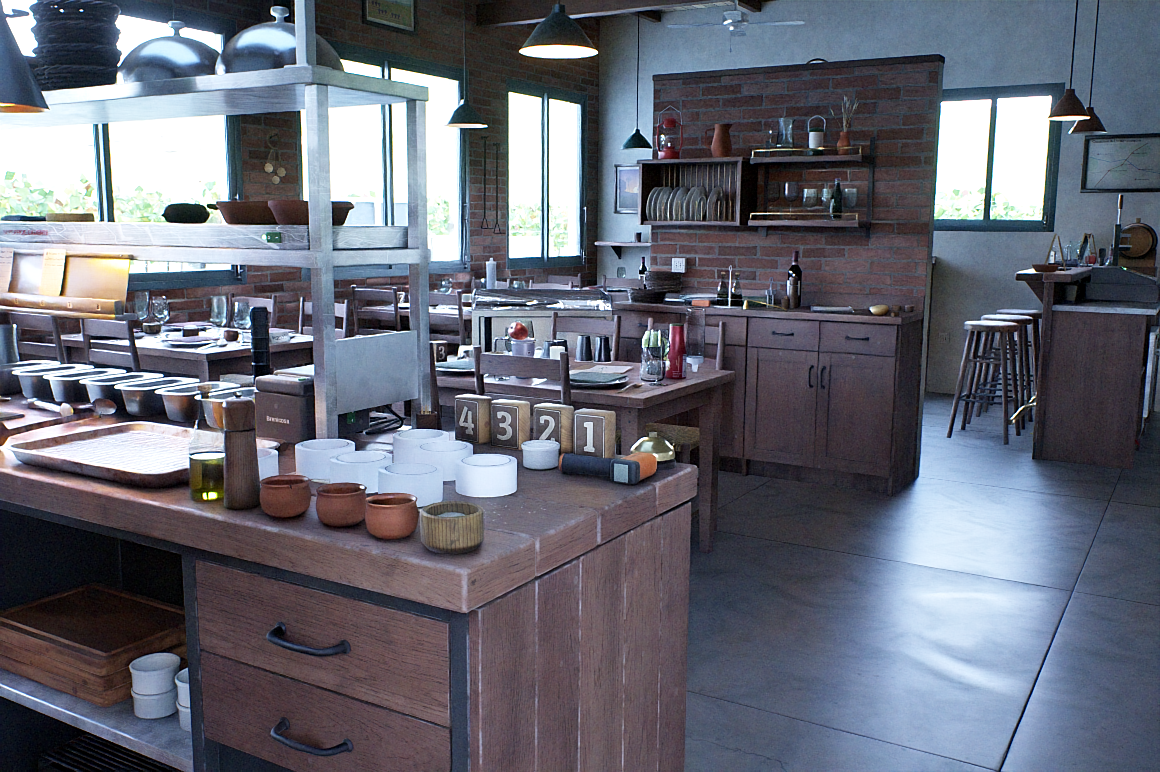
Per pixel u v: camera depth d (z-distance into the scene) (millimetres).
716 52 9127
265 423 2061
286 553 1484
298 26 1842
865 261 5554
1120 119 7612
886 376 5141
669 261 6141
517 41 8598
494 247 8575
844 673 3159
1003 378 6501
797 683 3087
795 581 3973
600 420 1910
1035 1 7796
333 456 1721
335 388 1937
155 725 1830
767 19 8857
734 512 4921
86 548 2307
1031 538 4550
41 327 4825
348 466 1669
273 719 1591
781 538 4518
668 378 4017
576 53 4120
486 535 1467
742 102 5787
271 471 1726
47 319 4802
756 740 2743
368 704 1482
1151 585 3962
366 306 7341
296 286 6762
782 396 5441
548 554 1488
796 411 5412
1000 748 2713
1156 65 7454
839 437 5312
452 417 7269
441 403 4092
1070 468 5880
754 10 8818
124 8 5557
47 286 2244
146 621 2066
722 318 5549
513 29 8538
